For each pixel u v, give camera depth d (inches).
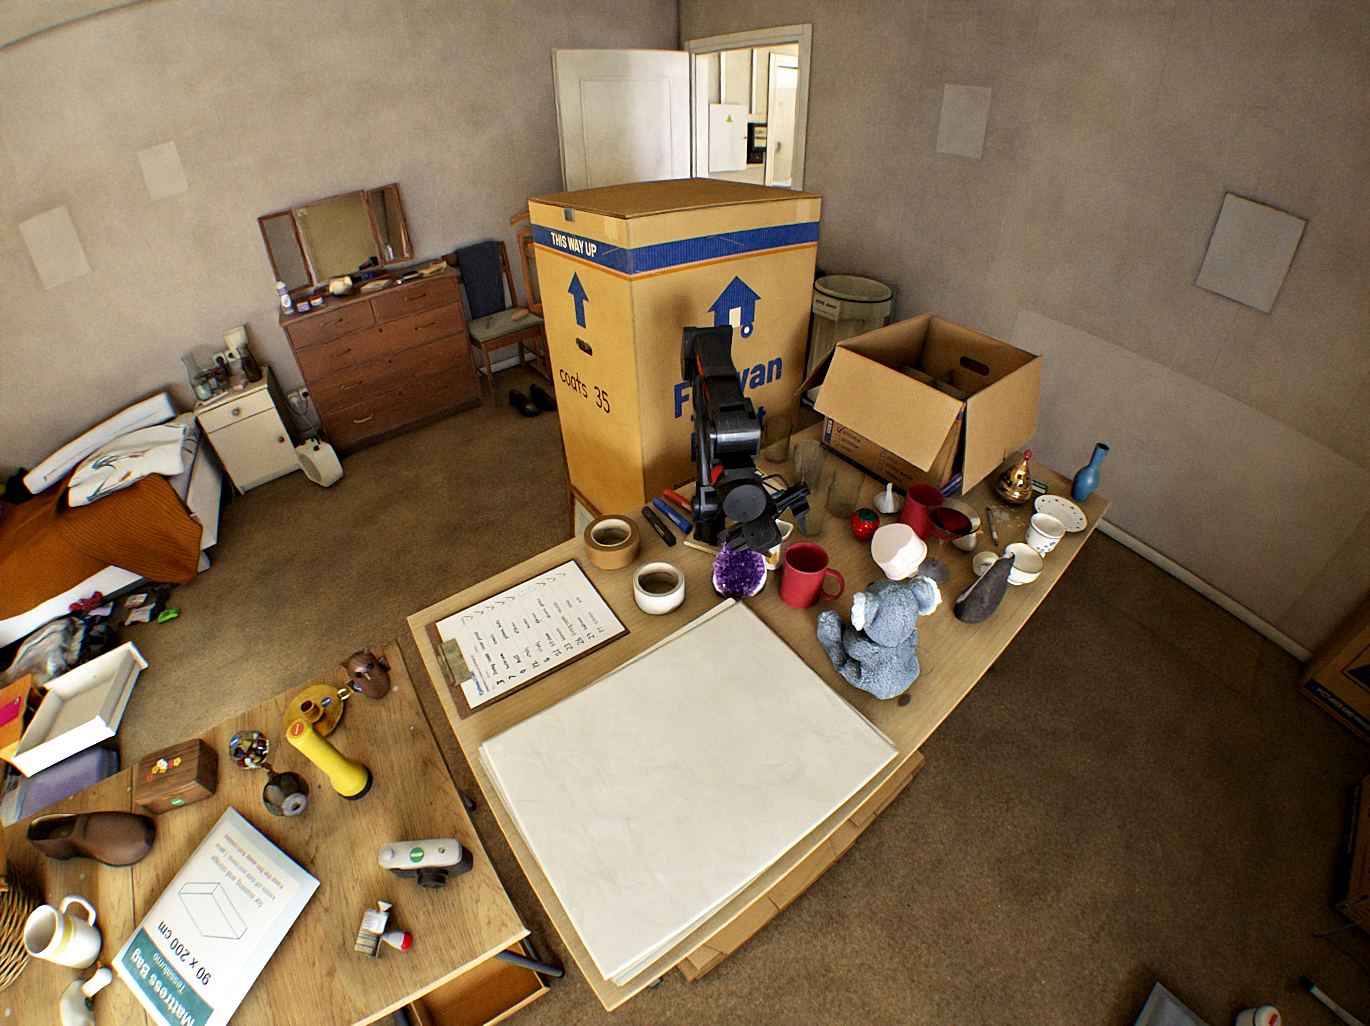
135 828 22.58
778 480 49.81
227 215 82.12
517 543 86.94
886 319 109.35
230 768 28.17
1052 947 38.06
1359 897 28.07
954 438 40.53
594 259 44.88
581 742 28.90
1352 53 27.67
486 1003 37.27
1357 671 45.66
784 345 57.31
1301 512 54.56
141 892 20.64
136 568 69.79
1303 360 48.80
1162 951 34.80
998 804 50.87
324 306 91.28
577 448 67.39
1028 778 52.75
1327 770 43.93
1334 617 52.56
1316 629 55.43
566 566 41.29
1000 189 77.24
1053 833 47.23
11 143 48.24
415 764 29.89
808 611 37.57
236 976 17.91
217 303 89.09
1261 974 29.28
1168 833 44.26
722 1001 38.17
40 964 15.11
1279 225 45.26
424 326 105.51
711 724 29.75
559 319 56.25
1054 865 44.49
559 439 111.84
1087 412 80.85
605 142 117.98
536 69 103.48
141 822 23.11
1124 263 65.98
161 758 25.79
